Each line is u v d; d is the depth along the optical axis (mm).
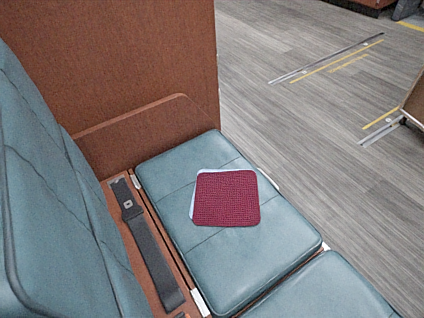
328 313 522
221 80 1956
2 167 217
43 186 272
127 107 794
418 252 1044
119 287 365
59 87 654
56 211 264
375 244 1076
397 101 1665
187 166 806
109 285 325
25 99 399
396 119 1556
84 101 710
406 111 1427
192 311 554
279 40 2320
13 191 207
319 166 1361
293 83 1870
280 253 608
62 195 339
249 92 1832
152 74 771
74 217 344
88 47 634
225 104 1760
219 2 3049
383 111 1611
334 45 2196
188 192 743
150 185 764
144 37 692
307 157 1406
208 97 949
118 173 822
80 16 586
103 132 703
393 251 1053
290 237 632
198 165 807
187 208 703
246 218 673
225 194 724
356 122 1561
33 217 208
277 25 2529
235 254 612
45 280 179
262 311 535
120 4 615
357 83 1820
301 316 521
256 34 2429
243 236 642
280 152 1443
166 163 815
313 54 2120
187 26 738
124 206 737
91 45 635
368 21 2456
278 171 1357
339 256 602
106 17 615
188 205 709
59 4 553
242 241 633
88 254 294
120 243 553
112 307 291
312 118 1610
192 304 563
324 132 1523
